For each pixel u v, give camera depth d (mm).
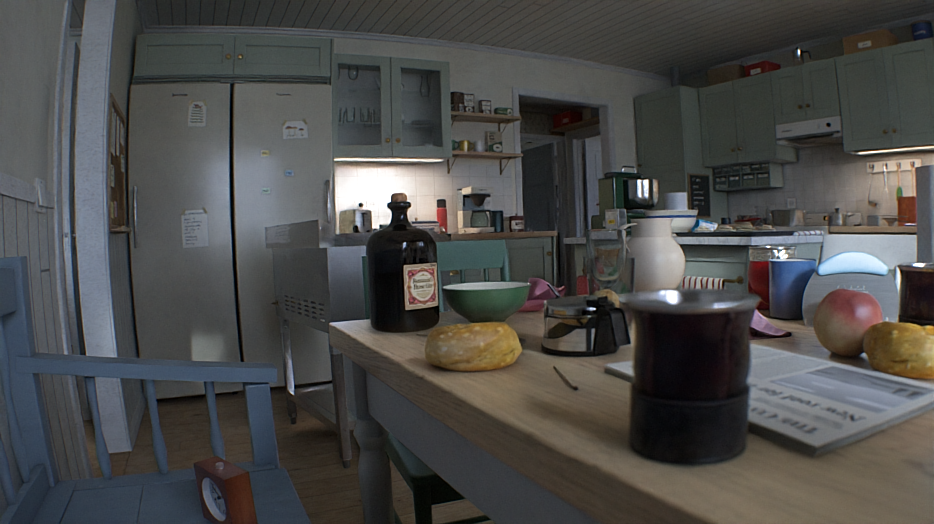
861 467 288
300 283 2330
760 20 3655
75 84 2519
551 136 7092
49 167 1260
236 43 3051
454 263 1515
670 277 1132
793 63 4186
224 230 3065
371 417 956
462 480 622
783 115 4021
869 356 493
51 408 1146
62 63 1287
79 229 2066
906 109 3097
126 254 2788
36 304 1118
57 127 1291
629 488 313
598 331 649
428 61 3927
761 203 4668
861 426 333
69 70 2412
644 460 343
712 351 322
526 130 6934
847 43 3440
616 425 414
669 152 4889
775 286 832
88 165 2066
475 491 594
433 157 4012
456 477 636
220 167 3030
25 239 1055
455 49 4373
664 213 2498
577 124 6619
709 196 4877
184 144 2924
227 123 3029
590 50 4609
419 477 1023
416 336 832
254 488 959
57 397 1214
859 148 3465
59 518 757
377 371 738
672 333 329
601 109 5171
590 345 655
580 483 356
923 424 334
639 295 379
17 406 840
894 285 694
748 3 3362
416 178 4283
